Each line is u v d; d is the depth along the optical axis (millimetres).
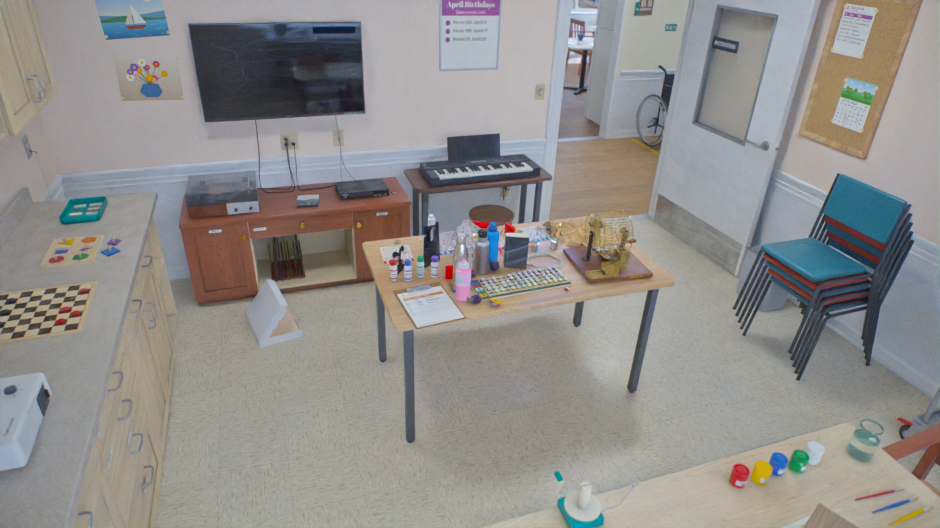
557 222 3307
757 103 4050
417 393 3224
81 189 3661
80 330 2098
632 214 5417
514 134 4492
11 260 2511
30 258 2532
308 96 3709
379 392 3218
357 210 3824
